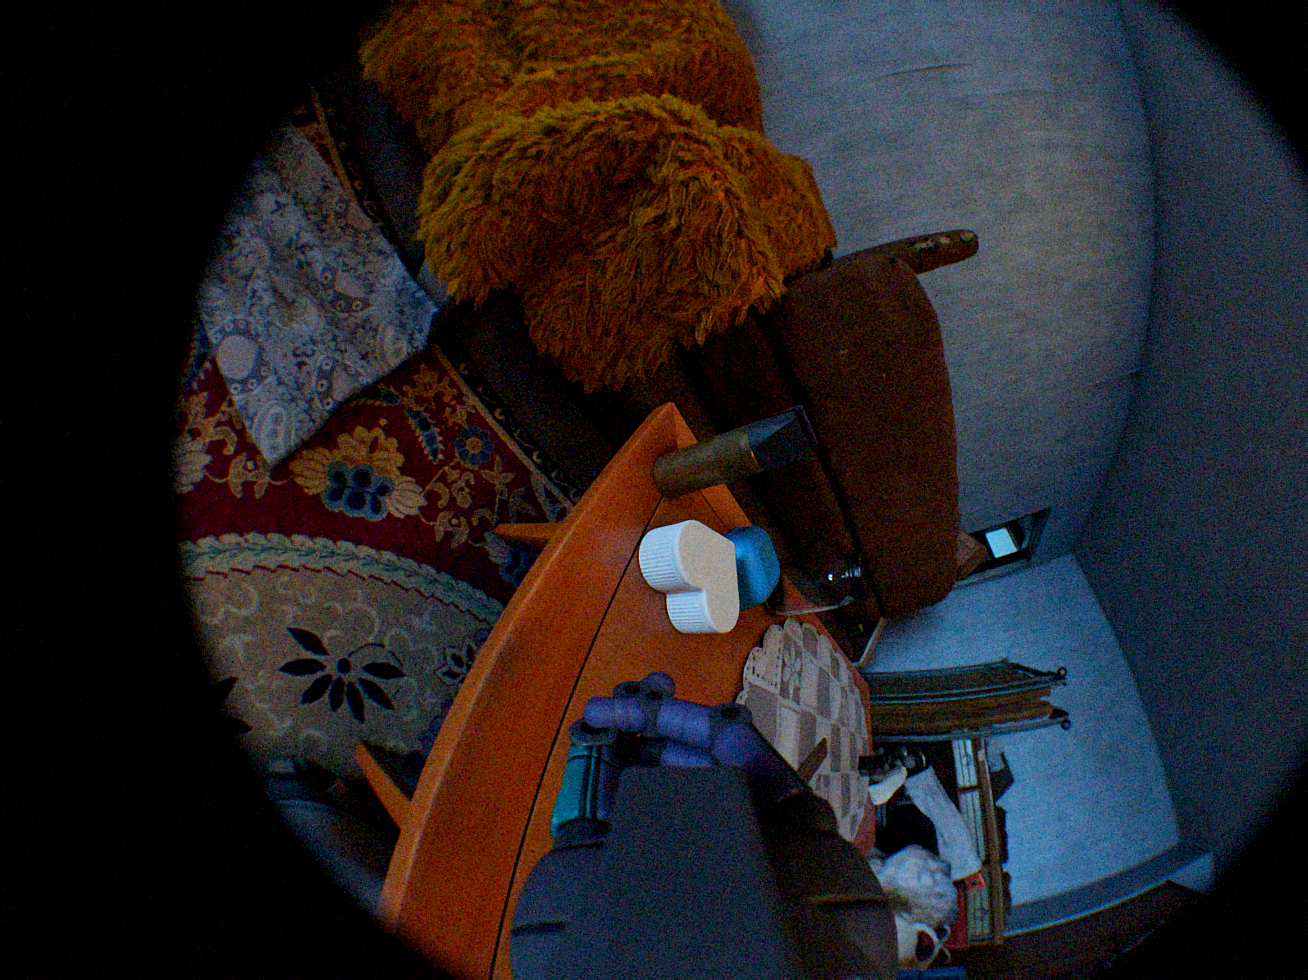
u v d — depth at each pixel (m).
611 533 0.215
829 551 0.932
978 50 0.386
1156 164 0.400
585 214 0.280
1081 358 1.129
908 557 0.957
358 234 0.167
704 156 0.250
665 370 0.586
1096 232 0.732
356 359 0.216
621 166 0.236
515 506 0.522
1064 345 1.107
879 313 0.552
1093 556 1.912
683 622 0.238
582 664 0.152
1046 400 1.314
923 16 0.337
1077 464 1.576
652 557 0.228
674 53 0.229
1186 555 0.882
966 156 0.691
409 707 0.196
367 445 0.248
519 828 0.063
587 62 0.187
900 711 1.143
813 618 0.613
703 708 0.065
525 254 0.282
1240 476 0.513
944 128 0.636
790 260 0.516
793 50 0.497
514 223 0.225
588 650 0.163
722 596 0.257
